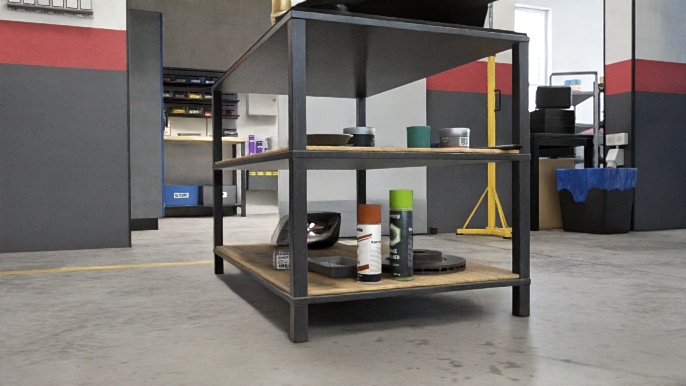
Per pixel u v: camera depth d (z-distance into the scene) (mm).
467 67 4336
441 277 1574
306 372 1157
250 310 1724
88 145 3370
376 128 4006
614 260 2755
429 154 1495
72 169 3340
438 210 4258
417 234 4199
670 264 2611
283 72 2024
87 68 3363
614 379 1104
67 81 3325
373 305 1783
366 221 1480
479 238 3867
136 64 4685
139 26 4690
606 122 4558
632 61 4321
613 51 4486
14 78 3225
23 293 2018
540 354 1267
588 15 9171
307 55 1757
